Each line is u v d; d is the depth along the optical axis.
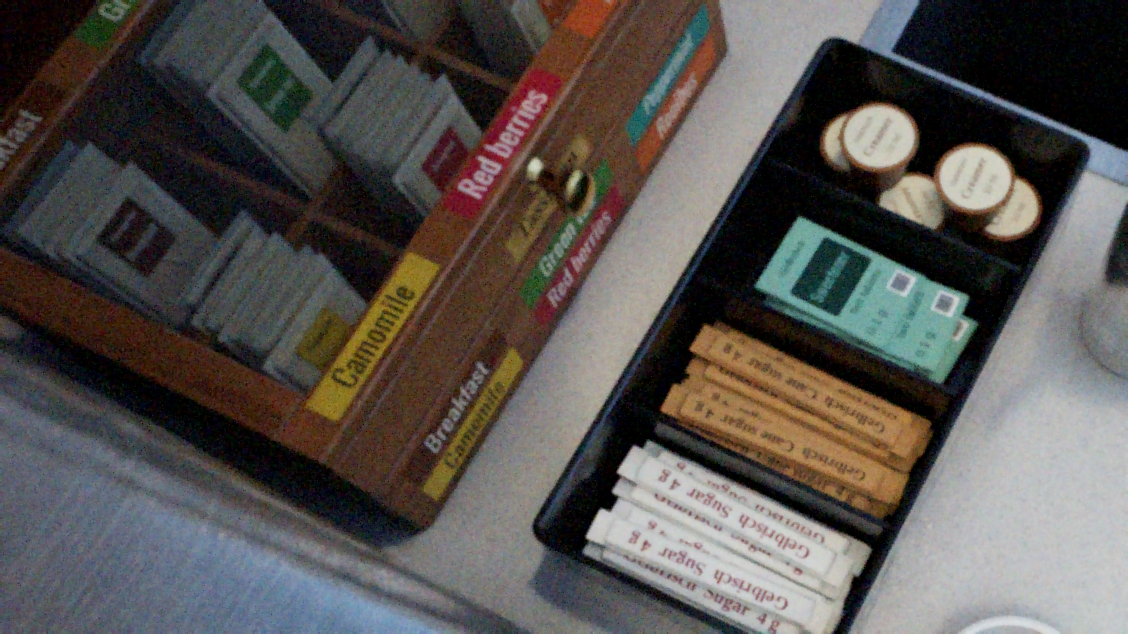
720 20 0.427
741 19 0.451
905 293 0.385
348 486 0.352
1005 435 0.407
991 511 0.399
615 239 0.425
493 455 0.402
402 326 0.327
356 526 0.394
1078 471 0.404
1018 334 0.417
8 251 0.332
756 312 0.373
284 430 0.318
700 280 0.370
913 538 0.396
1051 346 0.416
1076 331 0.418
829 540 0.370
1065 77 0.587
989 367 0.381
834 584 0.363
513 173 0.341
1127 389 0.412
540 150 0.349
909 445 0.376
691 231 0.426
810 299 0.384
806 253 0.389
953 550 0.395
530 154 0.345
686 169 0.433
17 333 0.411
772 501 0.376
